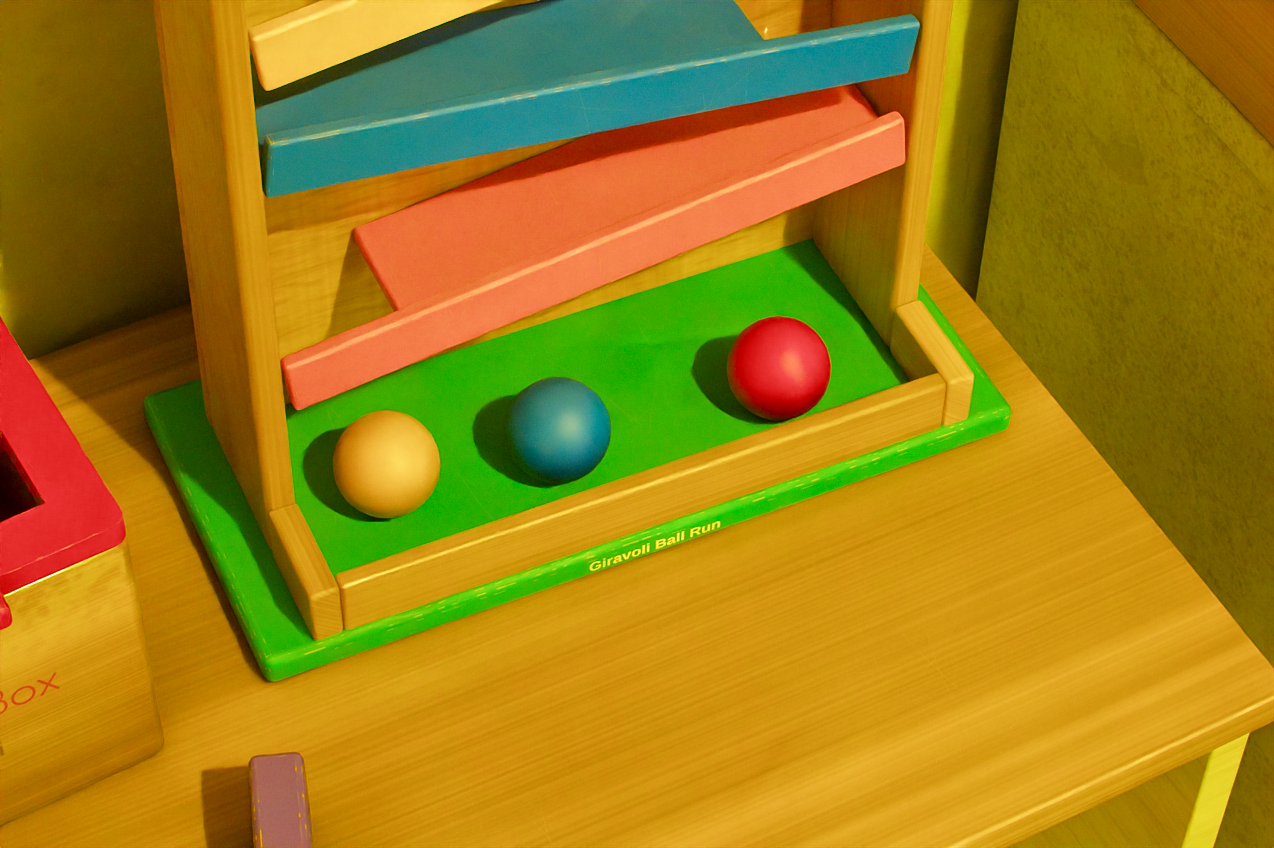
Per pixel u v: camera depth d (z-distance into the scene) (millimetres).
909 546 1087
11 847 988
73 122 1092
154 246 1159
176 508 1094
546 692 1038
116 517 922
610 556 1070
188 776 1010
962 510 1099
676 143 1069
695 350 1134
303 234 1049
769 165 1035
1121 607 1069
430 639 1054
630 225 1023
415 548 1031
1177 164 1212
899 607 1067
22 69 1062
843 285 1160
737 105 1078
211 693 1035
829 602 1068
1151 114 1217
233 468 1081
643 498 1057
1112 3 1195
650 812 1004
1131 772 1024
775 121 1071
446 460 1094
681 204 1027
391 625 1043
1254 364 1210
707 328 1142
